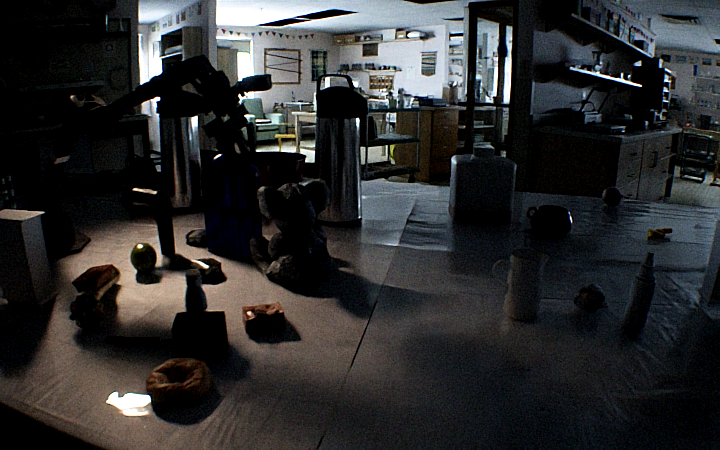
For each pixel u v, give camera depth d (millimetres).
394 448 475
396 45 9015
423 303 825
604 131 2694
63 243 1026
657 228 1272
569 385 570
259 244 954
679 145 7904
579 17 2738
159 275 920
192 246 1097
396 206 1484
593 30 3117
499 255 1054
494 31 8546
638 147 2924
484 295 854
